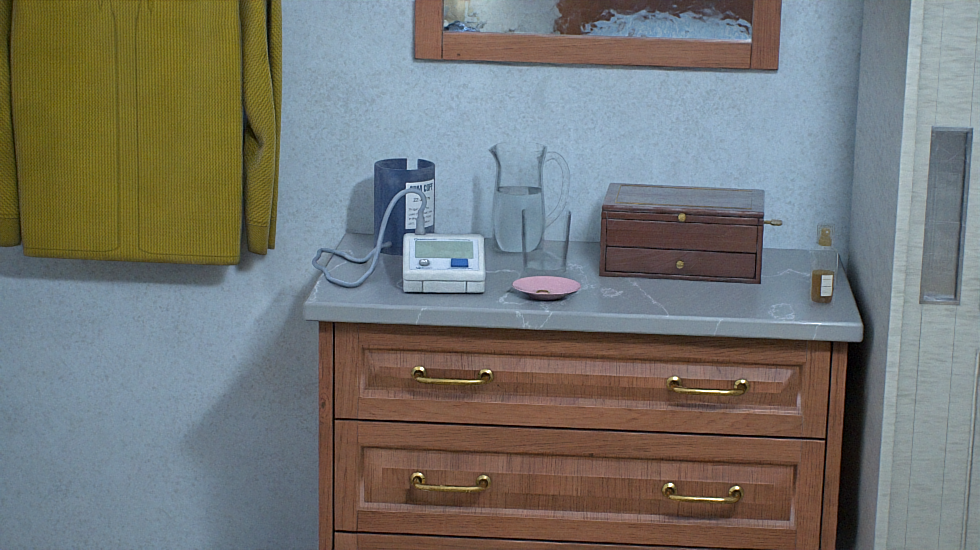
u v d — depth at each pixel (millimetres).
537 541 3341
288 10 3601
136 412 3794
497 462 3318
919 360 3067
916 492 3116
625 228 3395
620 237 3400
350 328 3276
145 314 3749
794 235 3634
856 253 3484
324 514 3356
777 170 3609
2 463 3836
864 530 3219
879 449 3066
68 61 3564
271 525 3829
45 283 3748
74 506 3846
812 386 3247
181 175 3597
